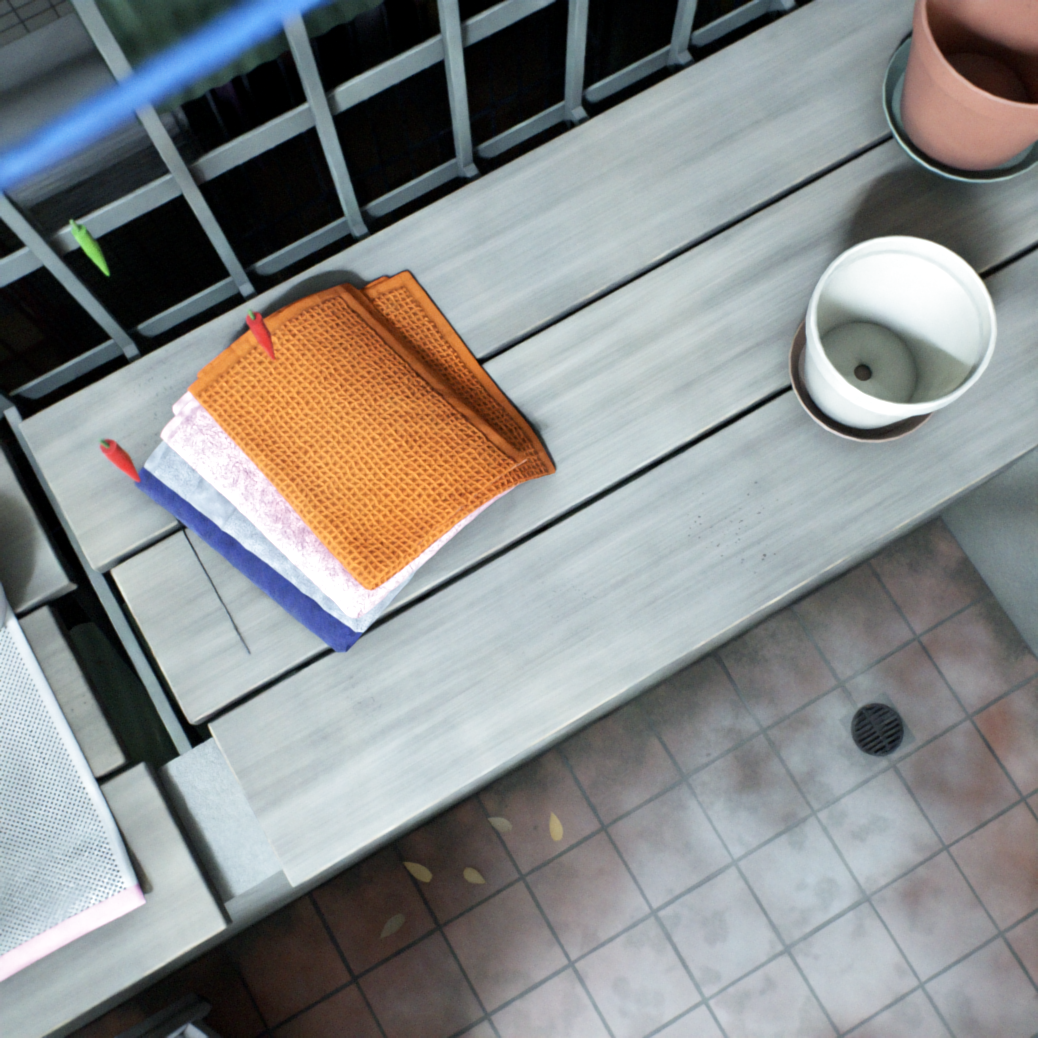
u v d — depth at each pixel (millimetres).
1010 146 927
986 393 946
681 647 902
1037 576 1738
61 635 905
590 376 949
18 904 847
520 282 967
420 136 4401
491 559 2347
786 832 1818
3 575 914
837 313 926
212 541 905
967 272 848
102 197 3468
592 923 1789
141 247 4499
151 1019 1550
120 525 923
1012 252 972
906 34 1016
